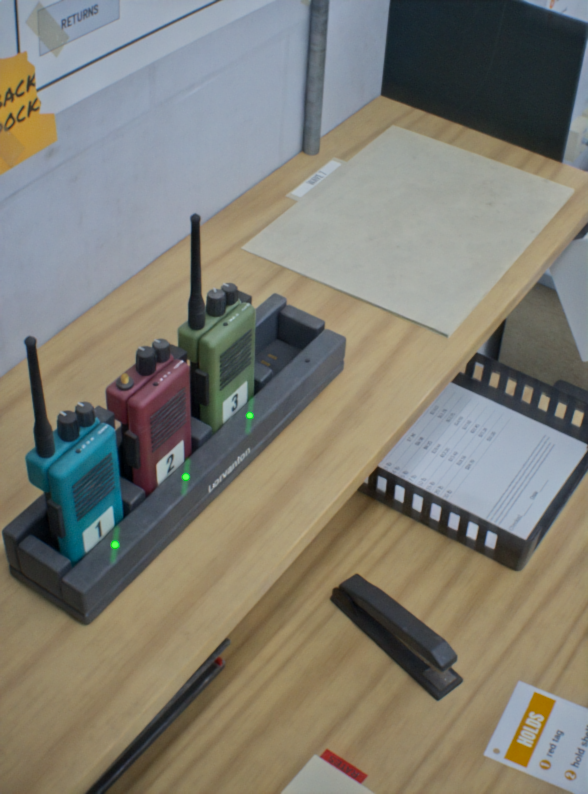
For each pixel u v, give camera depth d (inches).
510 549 50.23
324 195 46.40
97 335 39.02
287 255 43.11
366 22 49.52
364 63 50.93
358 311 40.98
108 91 36.30
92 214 38.24
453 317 40.81
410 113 52.16
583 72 80.48
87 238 38.53
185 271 42.06
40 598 30.56
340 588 48.52
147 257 42.20
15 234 35.16
